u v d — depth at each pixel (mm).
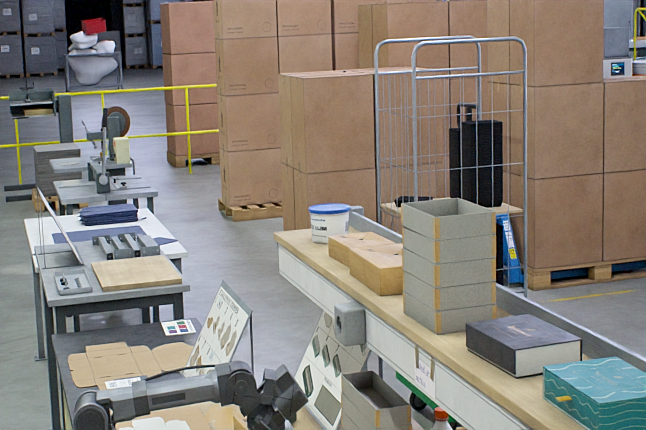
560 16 8194
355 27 12058
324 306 2914
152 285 4759
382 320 2482
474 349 2115
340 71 9398
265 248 10343
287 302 8403
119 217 6895
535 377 1980
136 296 4709
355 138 8916
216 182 14485
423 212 2279
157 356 4157
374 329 2539
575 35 8251
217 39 11862
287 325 7791
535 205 8345
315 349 3323
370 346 2576
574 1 8211
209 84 15372
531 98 8261
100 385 3857
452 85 10015
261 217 11791
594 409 1703
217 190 13830
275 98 11857
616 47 13305
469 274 2261
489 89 8937
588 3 8247
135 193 7444
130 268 5018
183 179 14868
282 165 9543
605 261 8580
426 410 6052
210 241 10763
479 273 2267
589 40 8291
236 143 11800
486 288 2278
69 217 7159
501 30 8650
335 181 8918
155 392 2011
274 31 11754
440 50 9936
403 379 5972
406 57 9849
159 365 4050
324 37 11921
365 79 8873
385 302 2522
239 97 11742
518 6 8349
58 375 6906
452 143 7565
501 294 2427
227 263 9790
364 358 2993
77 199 7339
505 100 8674
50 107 14119
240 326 3544
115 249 5559
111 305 4714
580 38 8267
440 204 2421
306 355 3368
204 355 3769
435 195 9185
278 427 2066
